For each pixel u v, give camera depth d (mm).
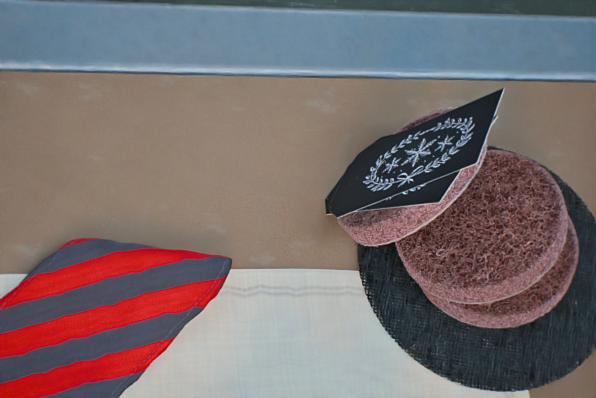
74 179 551
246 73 593
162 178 560
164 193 557
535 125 613
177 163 564
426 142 543
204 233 554
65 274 522
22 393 505
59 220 542
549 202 532
